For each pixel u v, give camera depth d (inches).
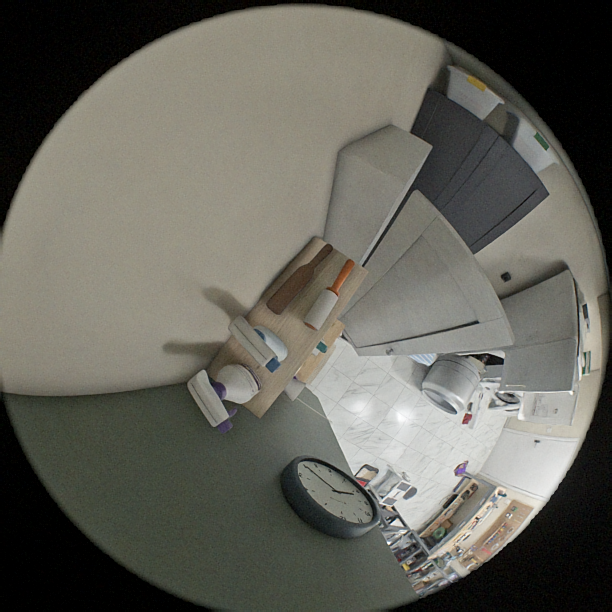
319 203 17.00
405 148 13.02
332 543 5.59
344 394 77.84
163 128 2.80
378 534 7.13
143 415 7.82
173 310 9.38
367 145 12.64
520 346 36.17
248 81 3.10
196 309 11.44
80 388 4.37
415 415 74.58
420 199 11.22
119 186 3.05
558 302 20.30
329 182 15.36
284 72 3.38
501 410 60.66
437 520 46.75
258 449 13.88
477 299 11.06
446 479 62.65
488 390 71.19
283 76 3.59
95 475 2.04
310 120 7.27
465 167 20.96
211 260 9.92
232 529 4.48
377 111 10.53
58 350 2.91
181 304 9.77
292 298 19.32
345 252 25.41
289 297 19.31
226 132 4.79
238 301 16.36
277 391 18.46
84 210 2.35
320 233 23.64
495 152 12.27
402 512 58.90
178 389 13.66
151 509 2.89
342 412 76.01
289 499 8.92
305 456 14.66
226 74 2.31
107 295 4.86
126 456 4.40
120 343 6.55
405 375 79.25
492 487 32.33
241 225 10.16
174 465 6.40
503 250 45.33
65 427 2.23
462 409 53.77
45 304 2.01
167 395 11.66
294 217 14.95
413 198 11.75
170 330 10.05
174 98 2.08
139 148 2.70
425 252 14.50
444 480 62.64
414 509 58.59
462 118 11.78
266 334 13.06
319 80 4.64
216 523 4.39
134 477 3.77
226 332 18.10
